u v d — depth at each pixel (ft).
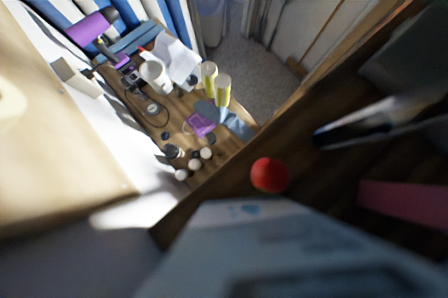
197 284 0.197
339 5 3.046
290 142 0.798
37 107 0.655
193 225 0.418
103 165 0.748
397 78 0.745
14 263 0.332
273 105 5.110
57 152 0.577
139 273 0.556
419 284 0.165
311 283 0.180
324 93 0.847
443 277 0.170
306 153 0.786
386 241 0.705
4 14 0.995
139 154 1.330
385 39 0.907
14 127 0.505
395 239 0.706
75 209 0.481
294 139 0.801
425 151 0.780
